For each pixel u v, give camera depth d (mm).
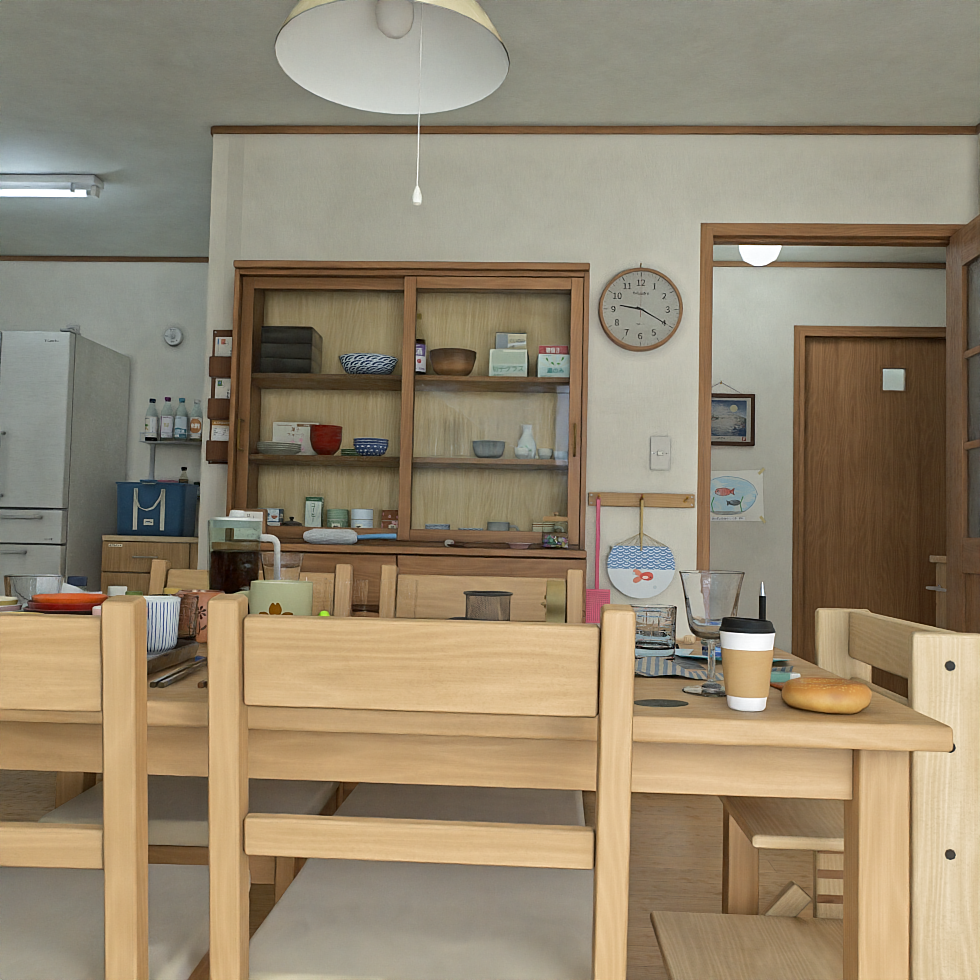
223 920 1010
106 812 946
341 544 3324
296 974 1063
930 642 1273
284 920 1207
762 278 5525
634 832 3107
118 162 4244
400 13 1558
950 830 1260
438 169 3792
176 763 1167
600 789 976
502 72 1626
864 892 1100
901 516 5466
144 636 960
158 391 5673
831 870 1678
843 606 5458
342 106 3636
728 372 5508
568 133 3762
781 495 5459
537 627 978
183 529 5192
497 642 980
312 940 1149
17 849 961
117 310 5710
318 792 1811
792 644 5407
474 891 1320
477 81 1696
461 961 1102
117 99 3620
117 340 5701
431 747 1153
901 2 2855
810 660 5453
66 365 4919
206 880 1338
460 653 984
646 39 3099
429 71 1733
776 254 4912
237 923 1011
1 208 4896
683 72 3312
